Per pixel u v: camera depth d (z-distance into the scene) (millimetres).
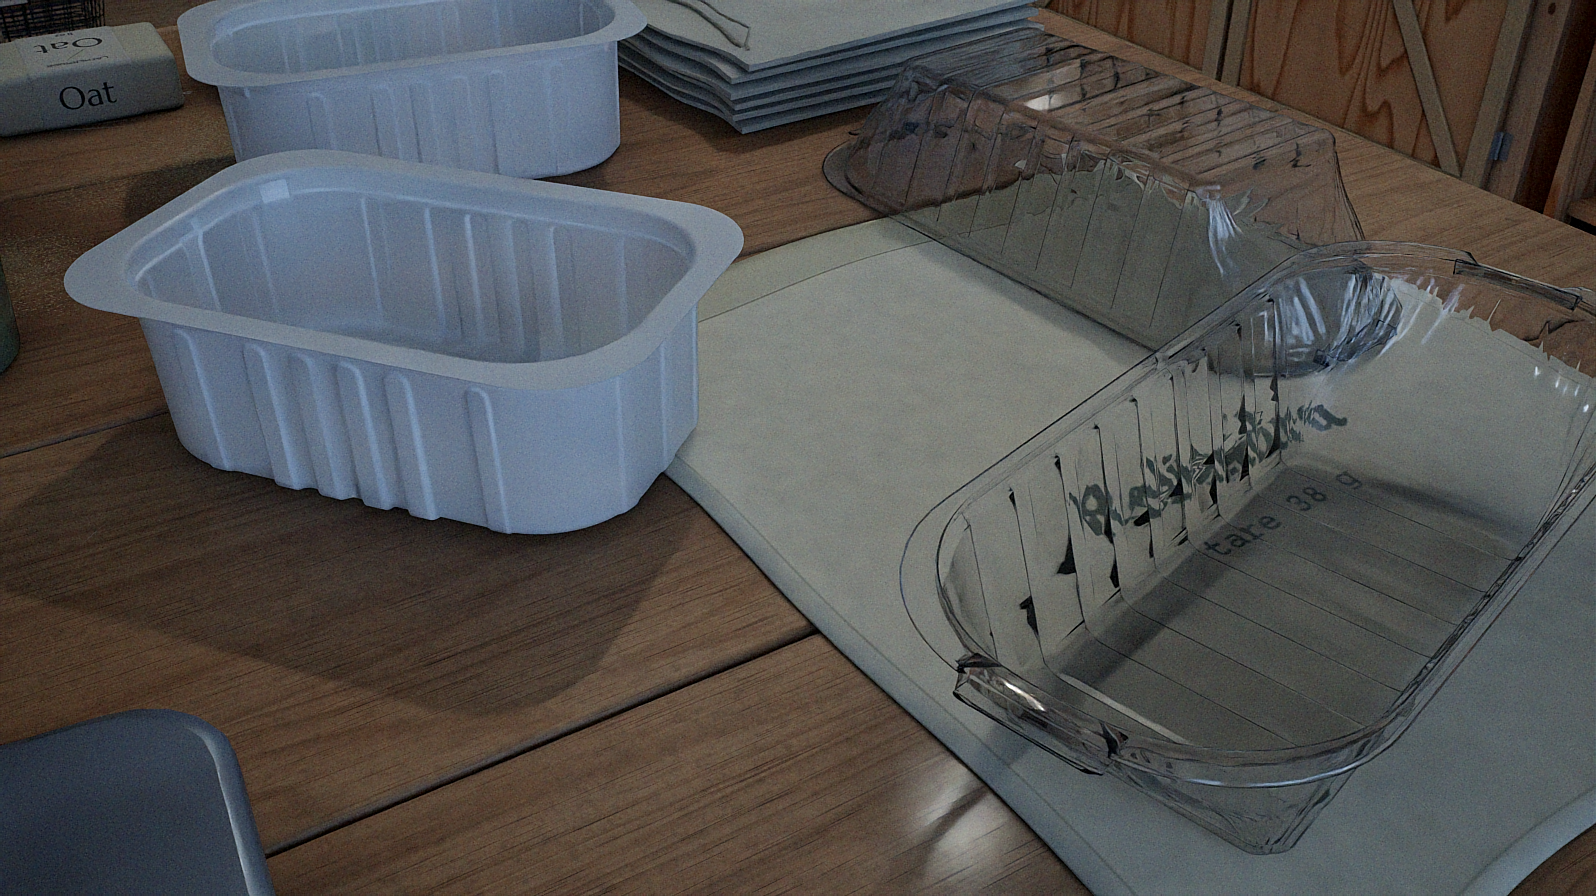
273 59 685
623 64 780
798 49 701
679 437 476
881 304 566
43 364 529
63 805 281
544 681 394
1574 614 416
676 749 374
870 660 399
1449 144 2402
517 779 365
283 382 439
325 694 390
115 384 518
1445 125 2399
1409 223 628
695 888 338
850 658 401
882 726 380
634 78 769
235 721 381
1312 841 348
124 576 430
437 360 407
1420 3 2379
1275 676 394
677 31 727
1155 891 335
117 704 387
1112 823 352
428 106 623
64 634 409
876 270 588
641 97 747
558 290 515
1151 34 2898
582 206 492
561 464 429
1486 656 401
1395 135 2492
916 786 363
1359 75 2518
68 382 519
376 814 356
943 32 746
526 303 522
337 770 367
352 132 618
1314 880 338
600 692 391
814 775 366
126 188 654
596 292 507
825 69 715
